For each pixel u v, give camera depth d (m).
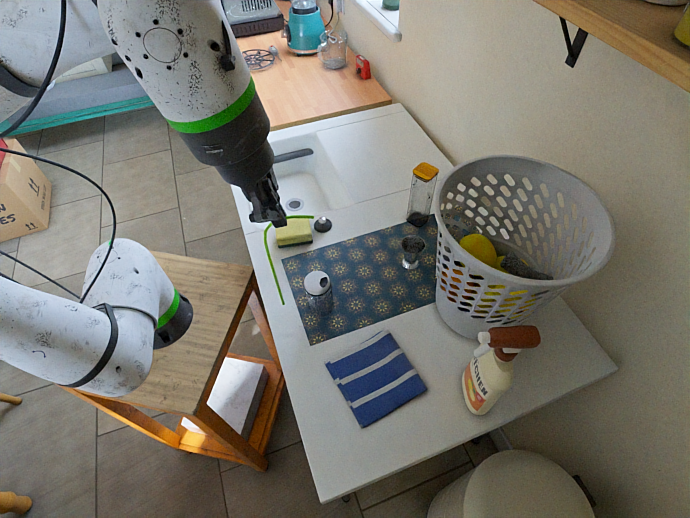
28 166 2.210
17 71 0.418
